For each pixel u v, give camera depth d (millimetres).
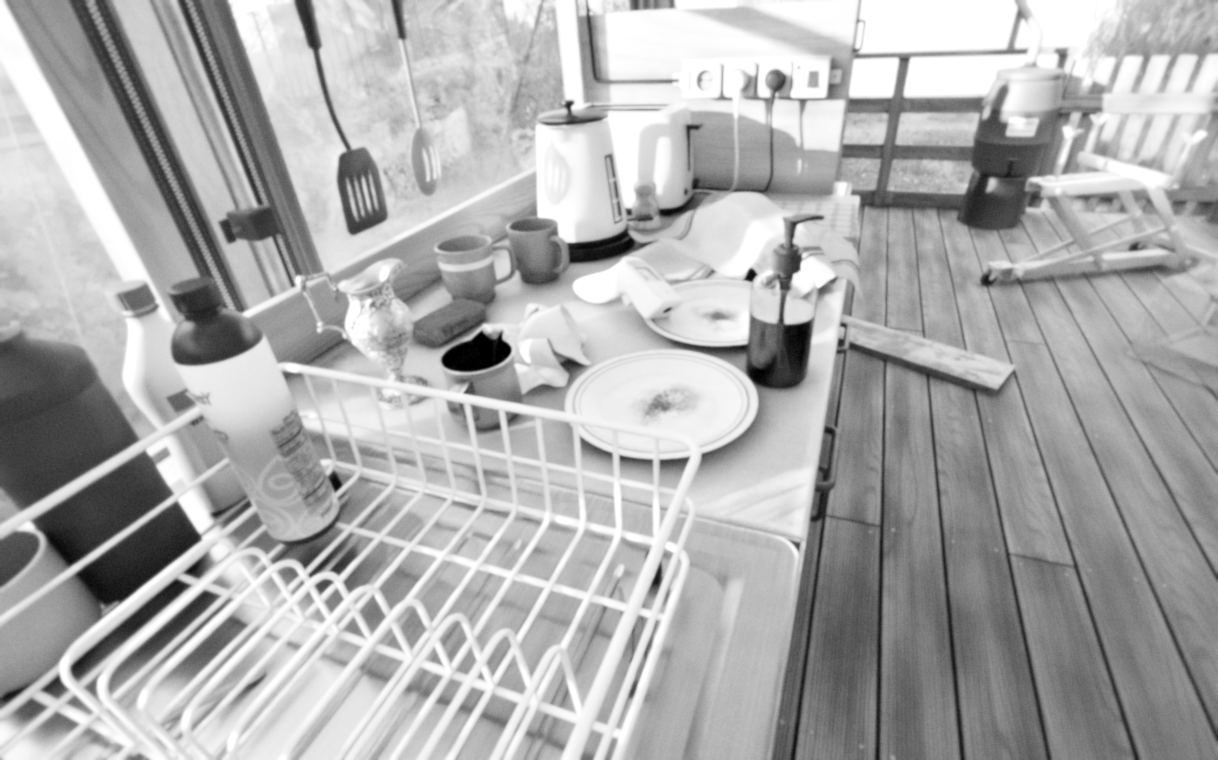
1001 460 1778
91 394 399
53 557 401
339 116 3360
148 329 456
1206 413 1916
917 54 3391
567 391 665
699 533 475
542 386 677
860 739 1136
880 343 2342
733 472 537
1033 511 1600
